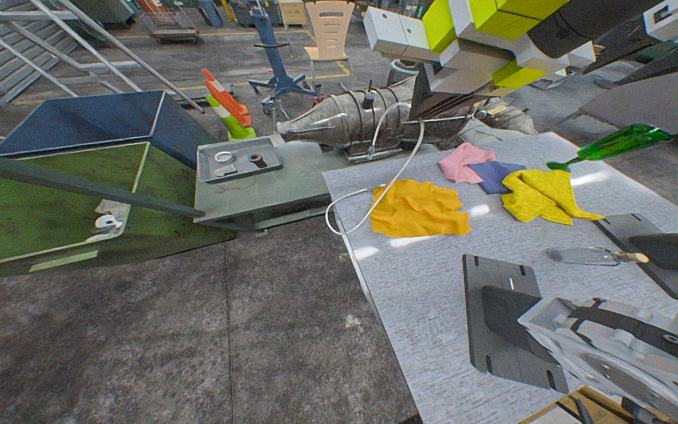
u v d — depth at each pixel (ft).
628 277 0.979
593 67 0.807
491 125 4.367
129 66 3.833
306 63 8.542
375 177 1.336
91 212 2.613
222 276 3.014
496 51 0.287
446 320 0.832
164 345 2.479
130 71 7.330
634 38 0.670
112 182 2.665
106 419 2.084
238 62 8.297
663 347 0.390
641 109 4.266
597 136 5.891
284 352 2.485
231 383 2.300
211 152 2.471
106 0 9.435
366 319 2.743
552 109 6.841
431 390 0.697
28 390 2.191
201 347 2.482
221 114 4.254
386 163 1.428
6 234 1.875
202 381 2.292
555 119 6.418
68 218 2.361
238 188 2.209
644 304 0.904
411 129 2.028
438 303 0.871
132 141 2.292
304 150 2.663
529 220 1.106
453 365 0.742
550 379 0.716
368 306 2.843
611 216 1.175
